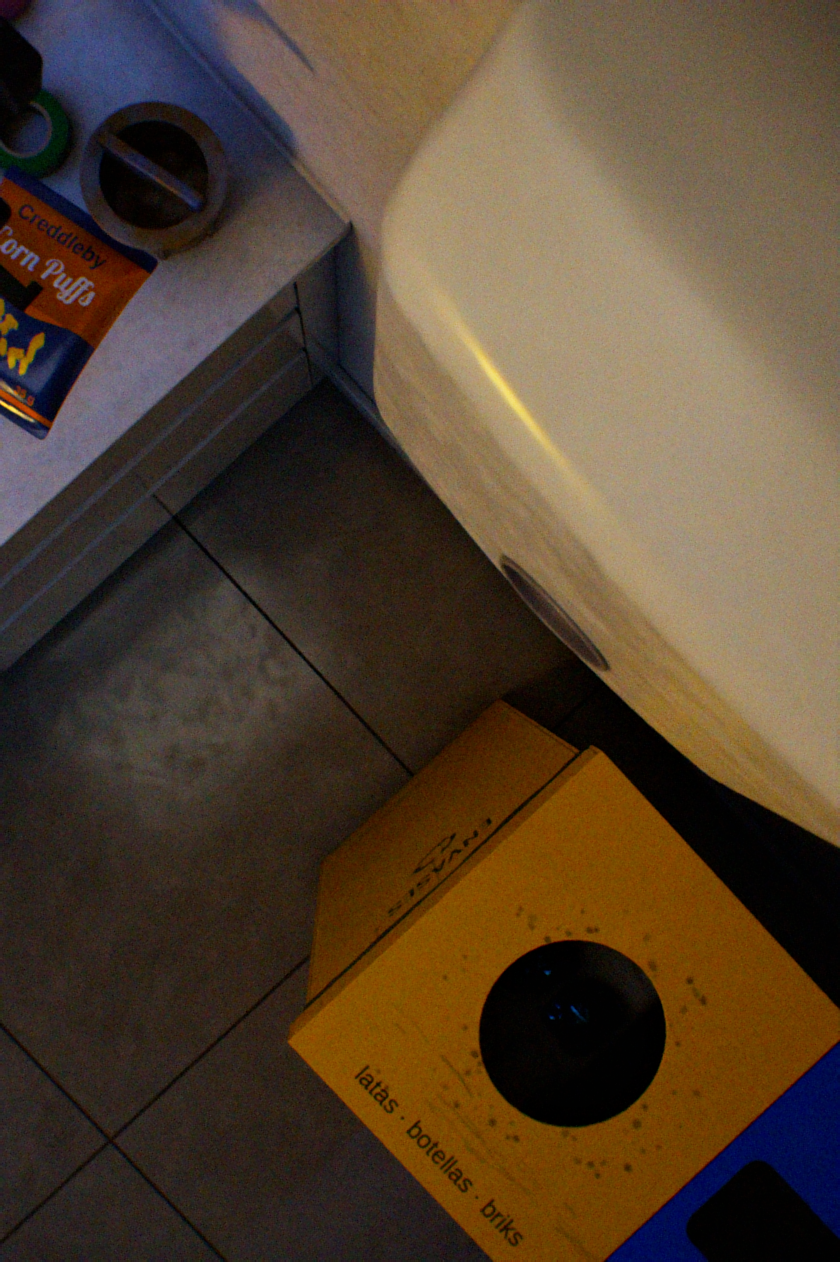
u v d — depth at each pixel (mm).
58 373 1112
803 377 382
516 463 436
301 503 2032
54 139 1123
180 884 2036
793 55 376
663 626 433
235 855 2038
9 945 2029
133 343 1147
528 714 2050
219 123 1147
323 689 2038
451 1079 1215
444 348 426
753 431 390
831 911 1980
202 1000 2041
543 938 1216
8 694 2022
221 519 2028
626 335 394
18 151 1141
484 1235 1219
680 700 532
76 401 1147
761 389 385
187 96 1145
